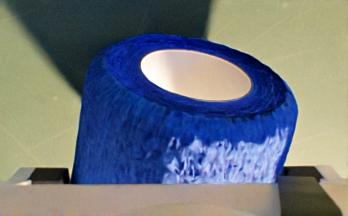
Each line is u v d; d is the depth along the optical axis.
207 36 0.222
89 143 0.186
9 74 0.220
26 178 0.191
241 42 0.225
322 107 0.242
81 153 0.192
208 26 0.221
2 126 0.229
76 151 0.198
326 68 0.234
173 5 0.216
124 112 0.173
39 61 0.219
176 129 0.169
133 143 0.174
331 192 0.147
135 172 0.176
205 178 0.174
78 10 0.212
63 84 0.224
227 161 0.173
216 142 0.170
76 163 0.197
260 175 0.182
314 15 0.224
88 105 0.185
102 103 0.178
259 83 0.196
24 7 0.210
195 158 0.171
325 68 0.234
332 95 0.240
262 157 0.178
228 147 0.171
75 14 0.213
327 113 0.243
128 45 0.203
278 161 0.187
